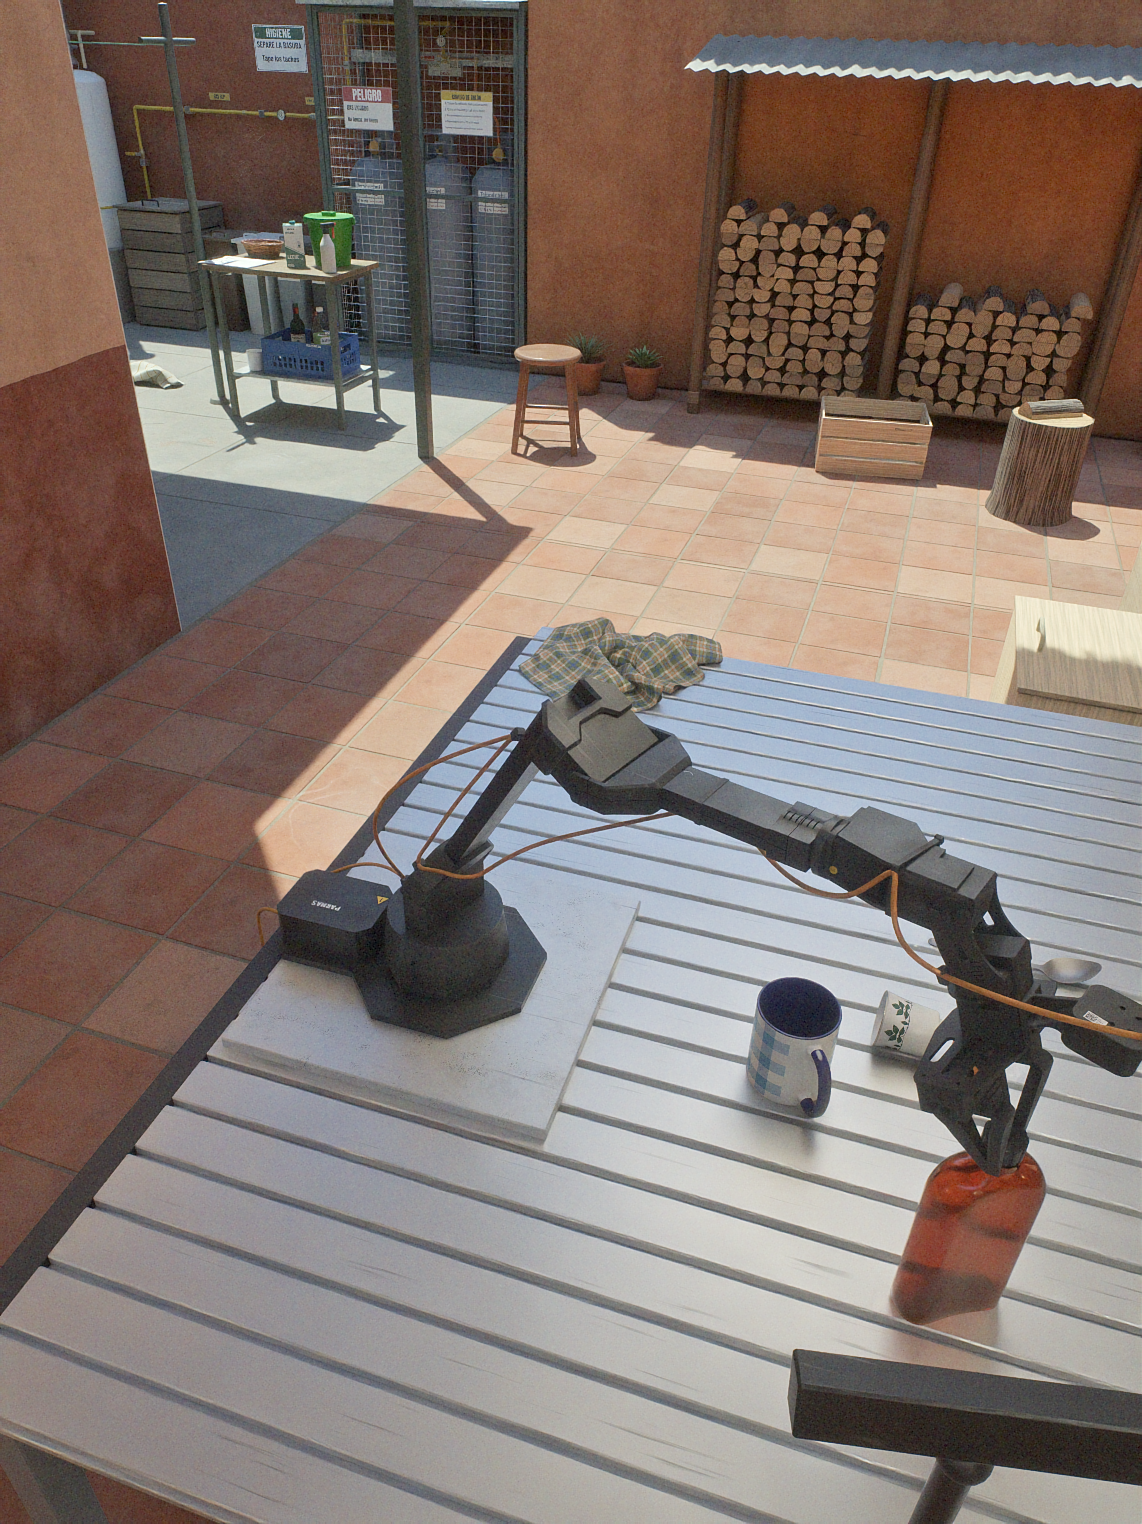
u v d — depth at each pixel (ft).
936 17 16.704
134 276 23.743
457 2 18.434
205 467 16.473
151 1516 4.802
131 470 10.681
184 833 8.913
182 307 23.764
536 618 12.436
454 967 3.659
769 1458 2.618
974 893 2.362
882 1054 3.716
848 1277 3.011
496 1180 3.238
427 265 21.236
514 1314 2.898
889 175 17.984
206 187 23.873
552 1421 2.675
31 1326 2.837
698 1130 3.408
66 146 9.152
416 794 4.888
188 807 9.214
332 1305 2.905
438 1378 2.754
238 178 23.538
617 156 19.140
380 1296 2.934
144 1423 2.646
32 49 8.644
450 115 19.678
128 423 10.511
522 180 19.851
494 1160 3.296
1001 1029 2.437
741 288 18.334
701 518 15.235
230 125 22.995
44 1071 6.841
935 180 17.815
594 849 4.588
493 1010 3.703
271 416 18.785
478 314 21.943
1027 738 5.434
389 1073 3.502
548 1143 3.352
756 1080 3.523
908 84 17.257
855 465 16.891
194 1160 3.268
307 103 22.244
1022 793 5.024
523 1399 2.717
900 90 17.331
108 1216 3.106
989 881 2.410
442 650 11.719
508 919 4.090
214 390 20.058
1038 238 17.779
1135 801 4.997
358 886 4.001
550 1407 2.702
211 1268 2.983
